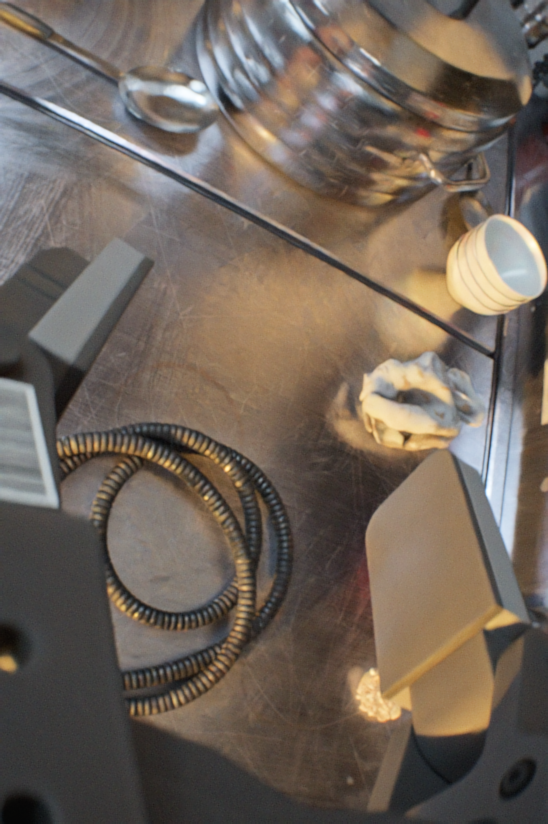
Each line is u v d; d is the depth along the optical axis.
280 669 0.534
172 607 0.506
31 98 0.562
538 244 0.926
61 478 0.478
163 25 0.658
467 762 0.074
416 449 0.659
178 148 0.623
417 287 0.729
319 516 0.591
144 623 0.481
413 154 0.617
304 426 0.609
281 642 0.541
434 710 0.079
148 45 0.641
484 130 0.619
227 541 0.543
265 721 0.515
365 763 0.547
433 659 0.083
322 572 0.578
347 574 0.589
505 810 0.050
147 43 0.641
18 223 0.525
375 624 0.098
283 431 0.596
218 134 0.652
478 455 0.707
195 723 0.488
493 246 0.728
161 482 0.529
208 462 0.553
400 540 0.105
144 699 0.461
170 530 0.522
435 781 0.075
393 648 0.091
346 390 0.643
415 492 0.109
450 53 0.555
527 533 0.696
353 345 0.662
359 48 0.529
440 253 0.765
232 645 0.490
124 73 0.607
